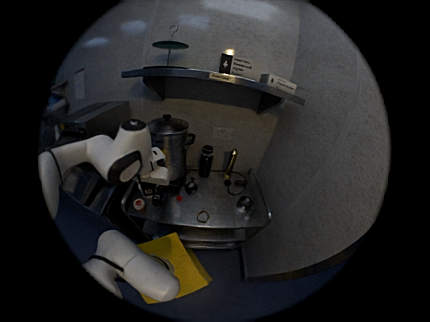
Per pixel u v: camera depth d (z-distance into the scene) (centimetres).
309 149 49.0
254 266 66.2
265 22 42.1
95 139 21.1
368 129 16.6
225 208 66.4
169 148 53.9
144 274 12.9
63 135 32.9
